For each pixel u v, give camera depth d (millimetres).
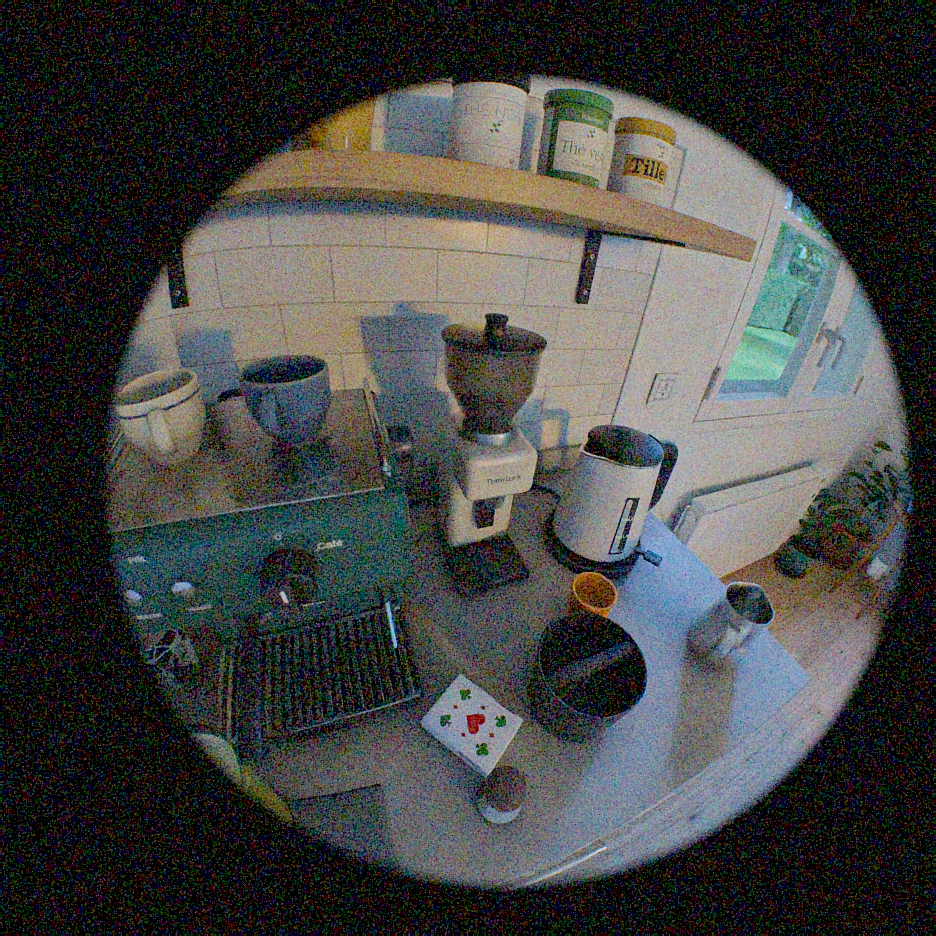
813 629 1605
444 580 557
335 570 246
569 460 842
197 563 197
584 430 821
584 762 372
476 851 292
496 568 560
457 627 495
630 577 605
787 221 706
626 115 459
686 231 379
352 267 458
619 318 678
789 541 1870
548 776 357
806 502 1562
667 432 965
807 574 1927
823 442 1511
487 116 291
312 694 379
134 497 198
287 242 408
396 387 587
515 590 557
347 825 290
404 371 576
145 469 222
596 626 430
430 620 498
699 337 803
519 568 566
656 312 713
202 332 423
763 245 711
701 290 723
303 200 381
